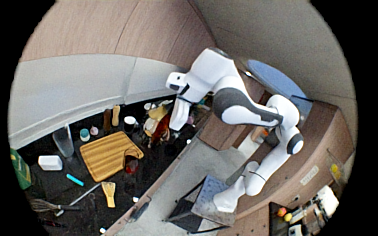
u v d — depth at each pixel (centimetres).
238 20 41.9
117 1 14.0
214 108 26.4
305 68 31.0
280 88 149.1
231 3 27.3
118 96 71.0
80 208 17.8
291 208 46.9
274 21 21.1
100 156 44.7
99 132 58.2
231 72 26.5
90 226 15.1
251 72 172.2
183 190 141.4
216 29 75.1
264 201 61.7
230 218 52.6
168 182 144.8
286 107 25.4
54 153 25.8
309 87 42.0
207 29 77.5
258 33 42.9
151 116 60.2
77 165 33.1
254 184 41.2
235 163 244.8
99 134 57.0
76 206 17.1
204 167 198.8
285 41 28.6
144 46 42.7
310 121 47.5
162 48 54.2
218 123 236.5
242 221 71.1
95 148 46.3
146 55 48.2
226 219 51.6
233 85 24.3
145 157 61.6
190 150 225.6
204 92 32.0
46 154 20.8
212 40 104.9
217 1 30.6
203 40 86.9
